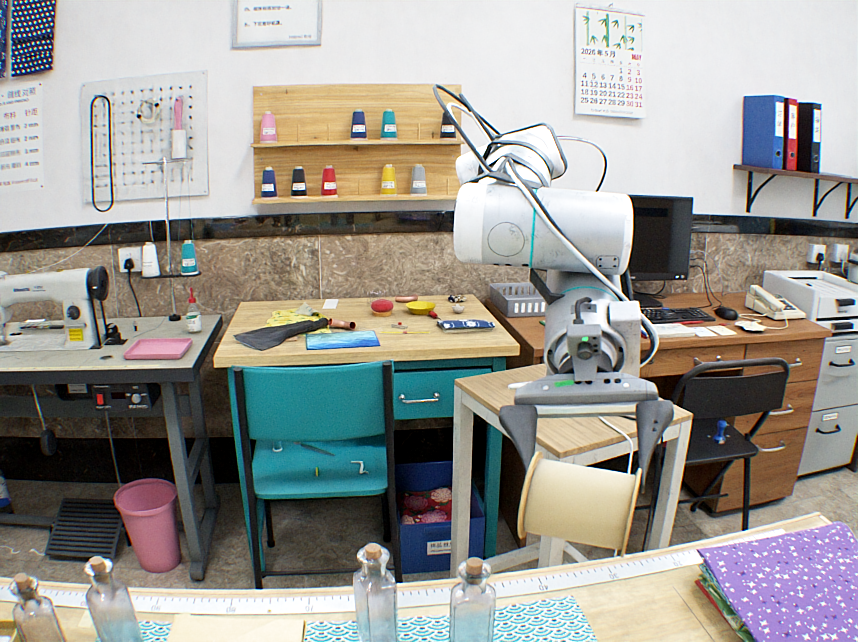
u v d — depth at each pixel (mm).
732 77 2458
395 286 2452
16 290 1776
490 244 758
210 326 2078
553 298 777
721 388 1698
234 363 1737
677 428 1436
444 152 2355
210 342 1982
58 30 2000
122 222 2218
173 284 2121
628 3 2315
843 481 2434
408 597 774
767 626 627
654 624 705
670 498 1492
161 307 2329
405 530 1975
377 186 2350
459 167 1131
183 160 2016
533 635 702
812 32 2456
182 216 2276
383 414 1625
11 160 2094
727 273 2666
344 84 2234
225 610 728
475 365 1887
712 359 2058
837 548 753
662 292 2636
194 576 1899
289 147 2263
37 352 1776
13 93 2027
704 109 2477
